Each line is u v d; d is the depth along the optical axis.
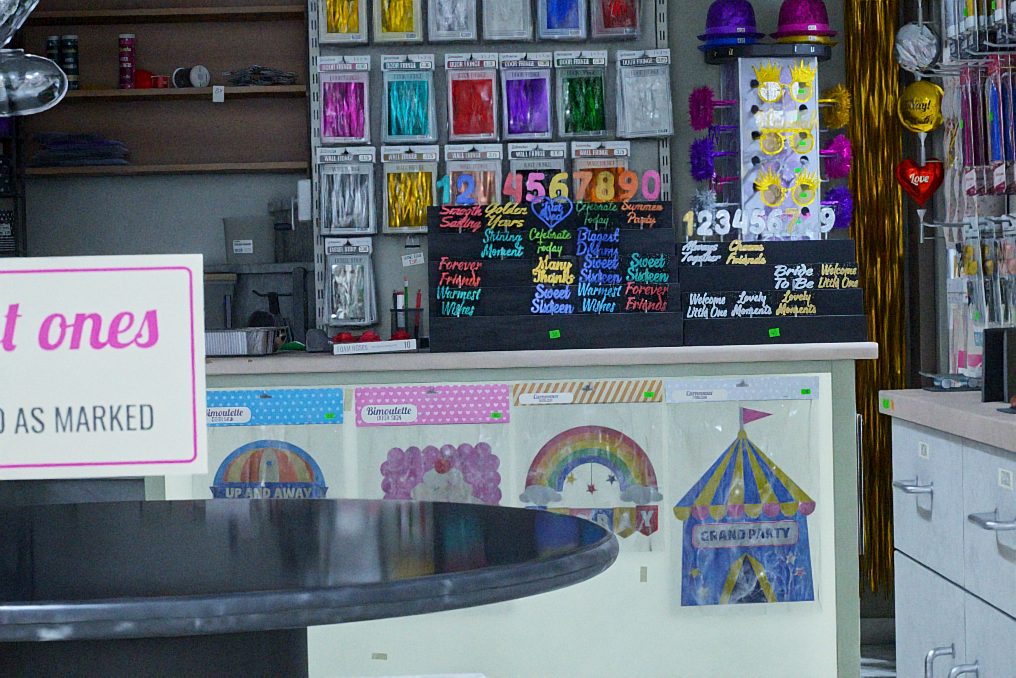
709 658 5.618
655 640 5.614
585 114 6.821
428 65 6.813
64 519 3.349
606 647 5.612
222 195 8.065
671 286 5.687
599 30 6.821
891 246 6.990
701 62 7.031
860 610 7.079
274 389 5.580
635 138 6.935
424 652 5.602
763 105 6.578
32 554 2.909
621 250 5.782
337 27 6.796
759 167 6.580
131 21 7.961
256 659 2.916
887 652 6.916
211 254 8.068
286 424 5.560
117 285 1.693
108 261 1.692
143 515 3.382
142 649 2.842
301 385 5.563
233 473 5.558
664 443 5.604
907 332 7.063
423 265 6.946
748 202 6.578
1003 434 2.574
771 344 5.654
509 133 6.846
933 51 6.580
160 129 8.049
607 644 5.612
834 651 5.624
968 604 2.842
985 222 4.011
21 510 3.503
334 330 6.945
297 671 2.995
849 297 5.704
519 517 3.229
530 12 6.816
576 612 5.608
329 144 6.932
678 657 5.616
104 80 8.041
